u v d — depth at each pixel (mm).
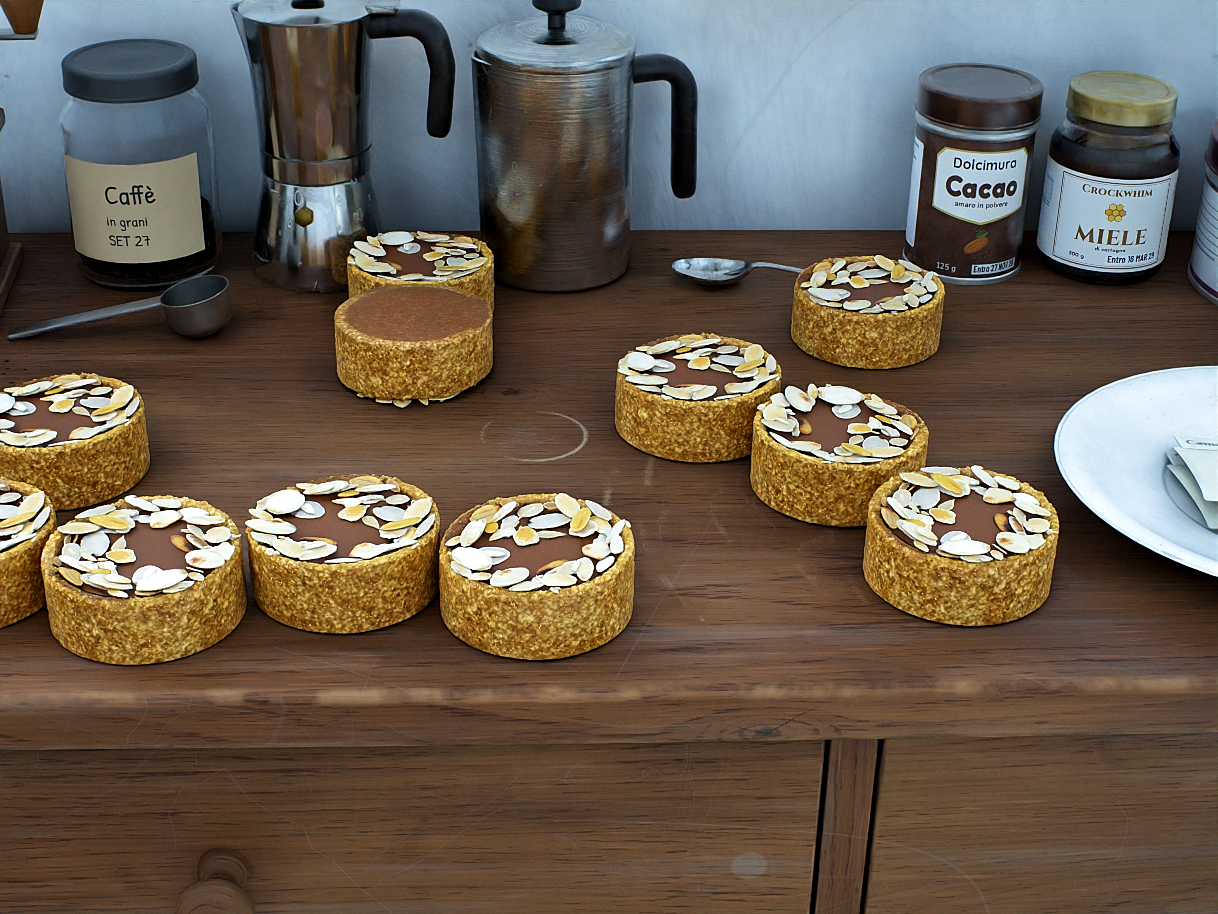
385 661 747
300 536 775
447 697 731
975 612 770
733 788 782
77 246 1055
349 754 765
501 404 944
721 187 1148
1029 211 1164
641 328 1025
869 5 1097
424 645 758
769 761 776
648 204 1151
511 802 780
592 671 744
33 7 966
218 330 1003
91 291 1057
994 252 1078
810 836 796
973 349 1009
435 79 1023
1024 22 1106
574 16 1054
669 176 1143
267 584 764
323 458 892
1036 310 1056
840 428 866
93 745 734
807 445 847
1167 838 806
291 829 782
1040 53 1115
